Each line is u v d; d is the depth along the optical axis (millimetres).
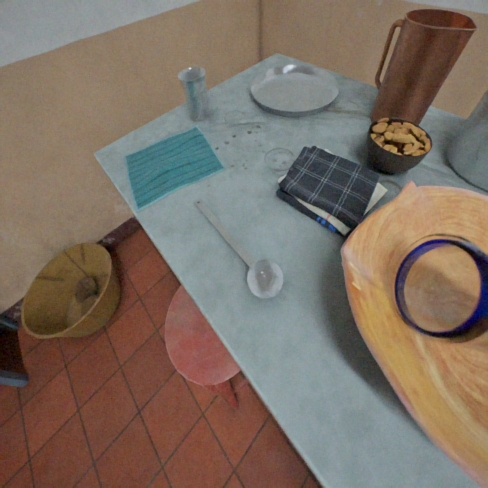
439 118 537
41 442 840
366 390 251
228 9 1141
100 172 1065
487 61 737
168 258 363
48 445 834
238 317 304
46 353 1017
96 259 1157
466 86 806
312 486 737
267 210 405
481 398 215
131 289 1168
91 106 913
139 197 443
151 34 946
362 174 424
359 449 225
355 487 210
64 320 1081
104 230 1226
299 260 346
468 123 405
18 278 1016
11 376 889
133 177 478
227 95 667
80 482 773
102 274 1218
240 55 1332
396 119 439
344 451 224
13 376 897
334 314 299
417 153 373
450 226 304
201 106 567
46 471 793
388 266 277
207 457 792
